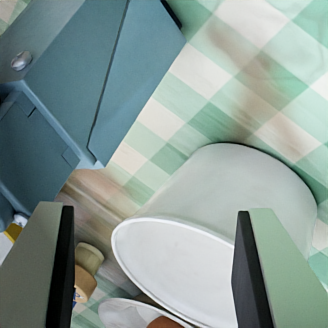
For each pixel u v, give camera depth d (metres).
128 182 0.440
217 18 0.321
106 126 0.289
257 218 0.140
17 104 0.262
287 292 0.121
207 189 0.347
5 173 0.255
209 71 0.346
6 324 0.106
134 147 0.412
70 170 0.278
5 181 0.255
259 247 0.132
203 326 0.393
